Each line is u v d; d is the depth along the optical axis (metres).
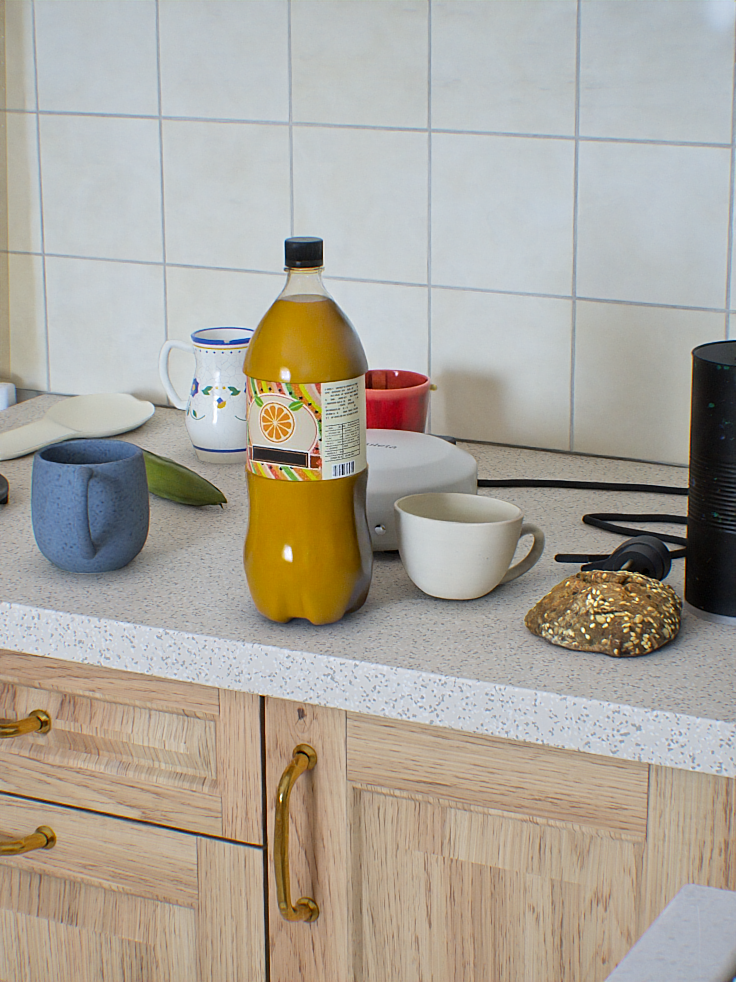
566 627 1.631
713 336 2.085
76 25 2.317
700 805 1.557
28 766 1.826
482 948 1.670
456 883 1.666
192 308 2.336
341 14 2.177
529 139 2.120
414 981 1.705
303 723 1.692
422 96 2.159
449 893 1.671
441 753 1.643
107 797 1.796
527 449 2.211
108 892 1.830
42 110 2.361
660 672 1.583
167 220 2.324
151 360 2.375
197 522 1.956
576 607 1.637
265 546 1.664
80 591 1.770
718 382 1.641
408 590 1.768
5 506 2.009
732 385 1.634
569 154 2.106
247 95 2.246
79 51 2.323
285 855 1.676
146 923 1.815
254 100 2.243
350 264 2.239
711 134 2.038
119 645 1.703
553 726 1.549
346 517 1.661
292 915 1.699
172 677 1.687
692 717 1.501
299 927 1.740
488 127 2.136
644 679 1.570
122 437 2.252
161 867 1.788
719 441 1.651
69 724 1.797
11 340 2.452
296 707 1.691
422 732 1.646
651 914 1.596
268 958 1.769
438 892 1.675
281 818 1.669
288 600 1.669
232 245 2.296
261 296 2.295
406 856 1.680
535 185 2.129
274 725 1.704
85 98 2.333
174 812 1.769
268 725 1.707
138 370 2.385
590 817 1.600
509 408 2.198
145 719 1.767
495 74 2.120
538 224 2.137
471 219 2.168
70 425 2.265
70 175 2.365
